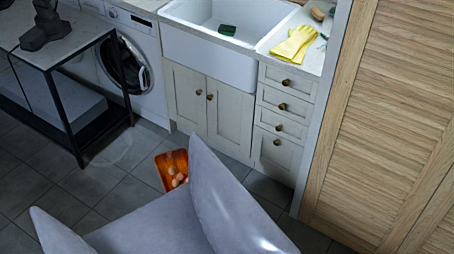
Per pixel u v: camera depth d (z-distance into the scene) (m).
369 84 1.448
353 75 1.452
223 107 2.185
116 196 2.307
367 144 1.609
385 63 1.363
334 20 1.366
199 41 1.946
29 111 2.582
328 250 2.083
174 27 1.960
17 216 2.208
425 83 1.327
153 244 1.550
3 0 2.298
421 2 1.184
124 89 2.460
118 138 2.628
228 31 2.257
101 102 2.526
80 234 2.135
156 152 2.546
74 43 2.042
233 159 2.511
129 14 2.167
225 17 2.372
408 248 1.829
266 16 2.203
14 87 2.592
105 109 2.585
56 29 2.067
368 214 1.855
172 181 2.330
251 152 2.268
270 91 1.901
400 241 1.831
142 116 2.748
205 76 2.105
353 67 1.433
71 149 2.364
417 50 1.277
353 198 1.851
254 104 2.022
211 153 1.587
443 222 1.624
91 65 2.727
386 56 1.347
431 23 1.202
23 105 2.583
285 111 1.923
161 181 2.386
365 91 1.469
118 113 2.577
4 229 2.151
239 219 1.408
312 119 1.694
